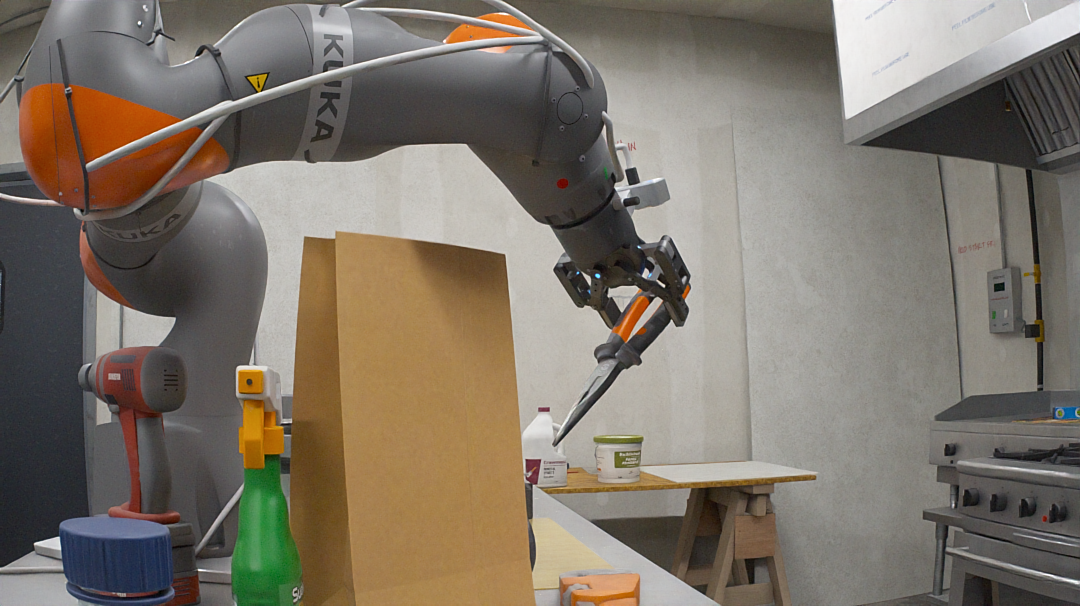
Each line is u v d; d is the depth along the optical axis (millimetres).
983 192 4074
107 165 588
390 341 705
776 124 4263
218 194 994
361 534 661
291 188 3836
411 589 690
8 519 3528
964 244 4261
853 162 4318
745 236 4137
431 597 704
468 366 768
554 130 745
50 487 3611
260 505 597
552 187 821
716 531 3869
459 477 746
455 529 735
